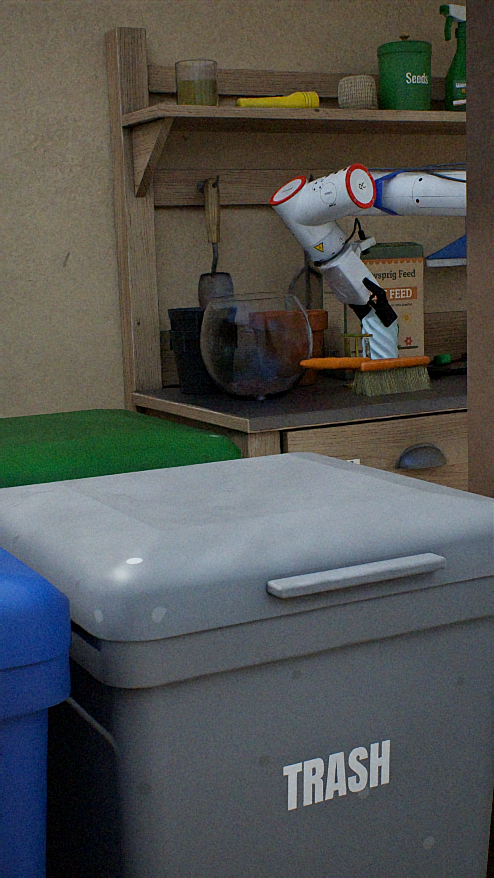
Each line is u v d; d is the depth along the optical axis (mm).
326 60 2525
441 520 1173
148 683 1032
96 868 1192
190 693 1074
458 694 1223
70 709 1191
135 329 2328
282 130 2441
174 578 1035
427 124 2433
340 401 2071
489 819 1285
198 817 1104
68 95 2280
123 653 1026
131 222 2298
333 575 1076
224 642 1061
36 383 2319
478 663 1228
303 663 1126
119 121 2271
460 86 2500
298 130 2453
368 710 1173
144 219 2309
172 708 1069
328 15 2514
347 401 2067
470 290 1365
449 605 1173
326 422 1972
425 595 1158
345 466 1437
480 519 1190
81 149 2305
